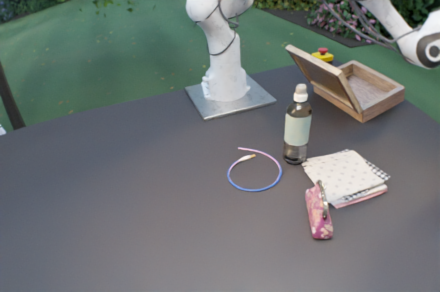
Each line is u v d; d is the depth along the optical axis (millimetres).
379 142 847
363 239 596
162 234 652
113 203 741
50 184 818
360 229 617
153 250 621
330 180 718
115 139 976
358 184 697
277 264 571
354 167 748
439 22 594
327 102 1055
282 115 1010
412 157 781
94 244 644
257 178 769
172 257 603
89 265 601
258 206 693
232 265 578
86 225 689
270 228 640
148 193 759
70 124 1083
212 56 1028
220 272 568
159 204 725
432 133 858
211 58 1040
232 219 668
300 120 702
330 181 716
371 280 519
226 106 1068
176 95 1203
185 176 799
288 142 757
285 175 770
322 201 586
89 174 840
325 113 997
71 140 994
